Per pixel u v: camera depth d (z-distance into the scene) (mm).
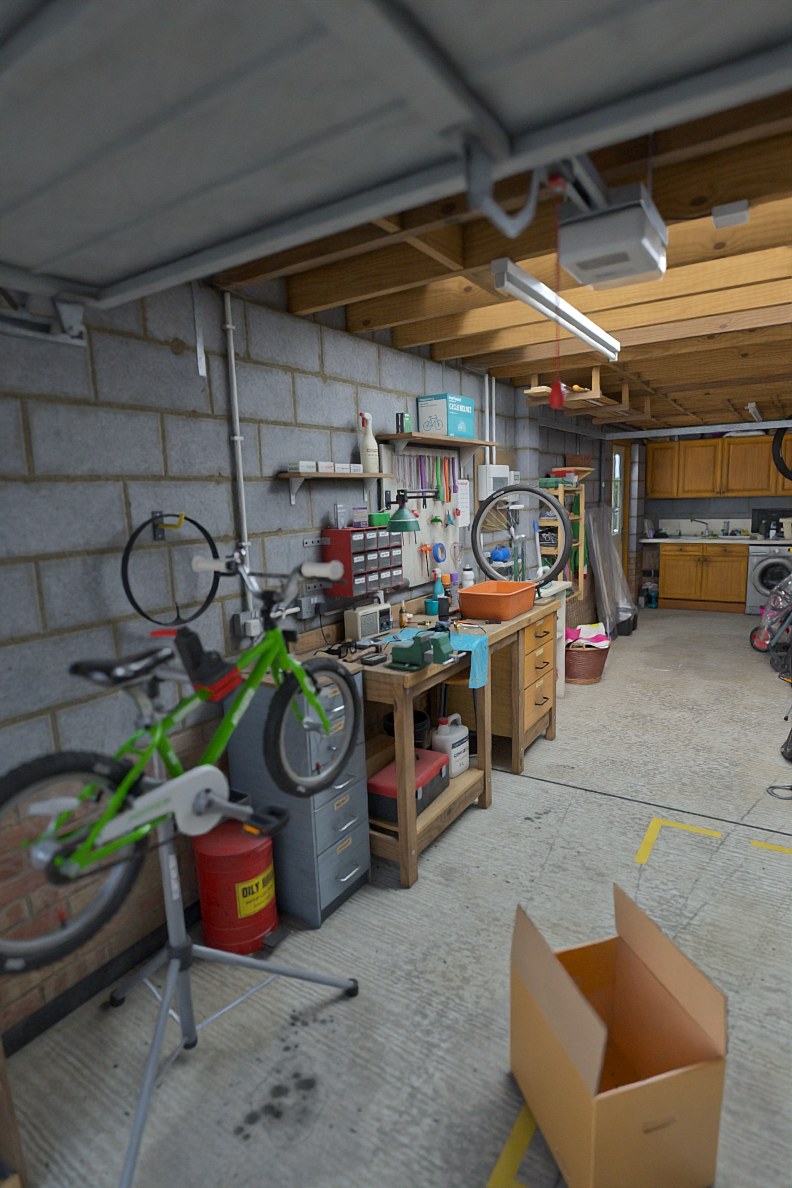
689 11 704
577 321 2669
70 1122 1568
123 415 1951
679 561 7758
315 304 2493
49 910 1844
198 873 2149
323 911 2306
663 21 719
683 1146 1325
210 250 1317
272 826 1337
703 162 1705
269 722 1566
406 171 1049
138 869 1246
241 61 766
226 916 2117
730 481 7548
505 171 985
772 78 768
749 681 4940
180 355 2114
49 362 1747
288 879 2320
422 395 3463
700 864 2574
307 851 2237
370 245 1894
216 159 989
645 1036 1599
